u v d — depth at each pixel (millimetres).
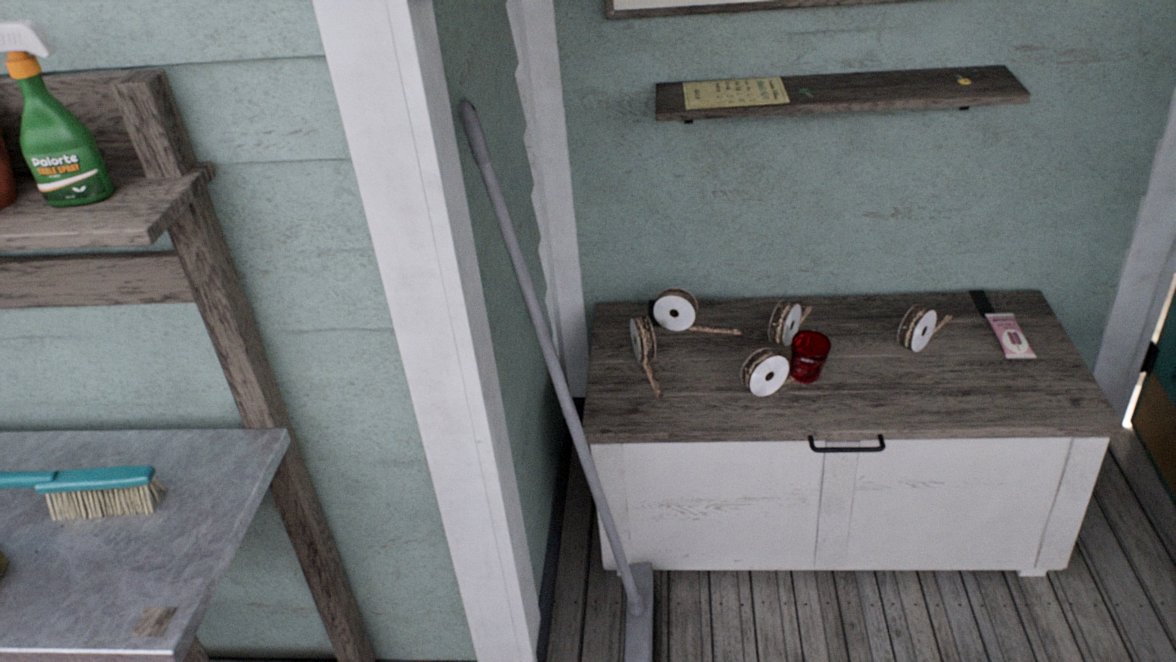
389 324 1376
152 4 1122
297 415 1511
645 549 2130
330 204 1269
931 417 1865
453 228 1277
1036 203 2119
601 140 2095
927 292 2269
